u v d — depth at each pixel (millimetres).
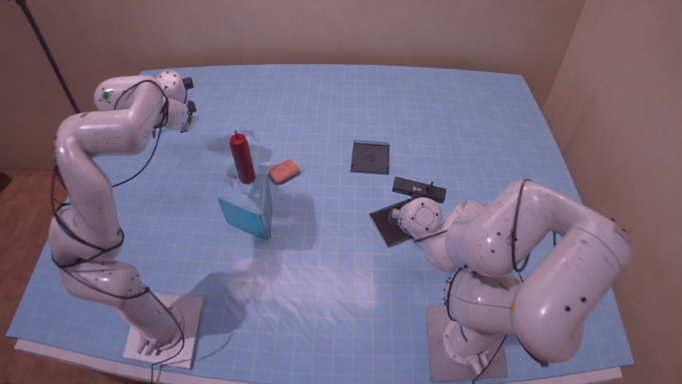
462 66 1694
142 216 1121
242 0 1480
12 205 2174
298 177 1221
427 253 720
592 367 809
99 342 856
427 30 1563
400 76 1580
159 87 690
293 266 1021
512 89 1543
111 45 1629
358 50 1664
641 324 1016
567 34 1493
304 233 1088
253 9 1514
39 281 956
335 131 1358
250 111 1434
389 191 1185
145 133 630
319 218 1121
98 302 648
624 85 1158
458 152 1294
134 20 1531
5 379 1456
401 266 1020
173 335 861
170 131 1370
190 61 1722
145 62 1719
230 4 1494
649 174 1039
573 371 808
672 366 864
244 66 1638
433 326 898
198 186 1198
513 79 1594
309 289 978
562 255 373
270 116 1413
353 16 1532
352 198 1168
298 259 1035
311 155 1283
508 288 529
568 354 359
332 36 1613
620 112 1194
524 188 456
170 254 1038
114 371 814
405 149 1302
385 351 873
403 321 921
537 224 439
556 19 1445
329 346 882
